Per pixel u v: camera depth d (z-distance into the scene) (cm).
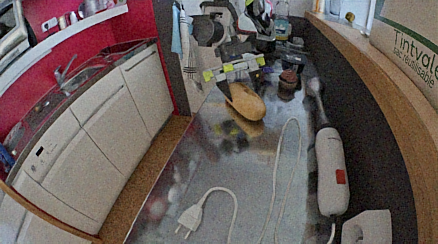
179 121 175.1
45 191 45.5
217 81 38.6
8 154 29.5
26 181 34.2
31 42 43.4
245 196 26.5
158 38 121.9
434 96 8.8
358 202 18.7
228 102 46.0
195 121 41.1
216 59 124.0
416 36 10.5
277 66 62.1
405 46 14.4
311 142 33.8
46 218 40.2
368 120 21.2
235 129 38.3
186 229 22.5
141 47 106.9
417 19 8.7
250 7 45.8
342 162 22.9
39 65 63.8
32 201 35.2
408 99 11.0
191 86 150.4
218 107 44.6
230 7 29.8
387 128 15.6
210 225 23.0
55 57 76.9
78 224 64.1
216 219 23.7
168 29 114.8
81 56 102.4
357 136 24.4
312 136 35.0
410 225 6.2
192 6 89.1
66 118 61.6
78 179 70.0
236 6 32.1
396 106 12.7
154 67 129.9
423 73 10.9
